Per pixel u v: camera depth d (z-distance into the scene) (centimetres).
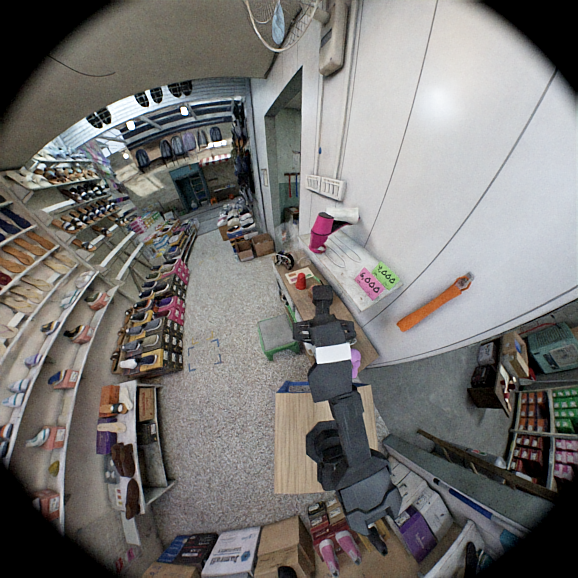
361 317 65.6
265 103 56.0
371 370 109.4
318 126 34.8
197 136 139.4
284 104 51.3
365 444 10.0
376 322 54.9
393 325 45.0
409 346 38.1
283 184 189.2
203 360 113.1
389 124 16.3
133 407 42.1
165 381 89.3
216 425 73.0
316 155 46.7
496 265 10.0
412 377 96.8
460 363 90.8
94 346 43.5
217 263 216.8
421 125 10.8
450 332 22.4
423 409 71.6
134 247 126.5
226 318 148.6
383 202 32.5
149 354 78.1
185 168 336.1
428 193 19.0
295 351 114.6
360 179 35.7
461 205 13.3
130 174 231.6
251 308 158.9
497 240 8.8
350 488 6.4
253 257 220.8
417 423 64.2
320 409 41.4
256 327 143.0
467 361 89.1
